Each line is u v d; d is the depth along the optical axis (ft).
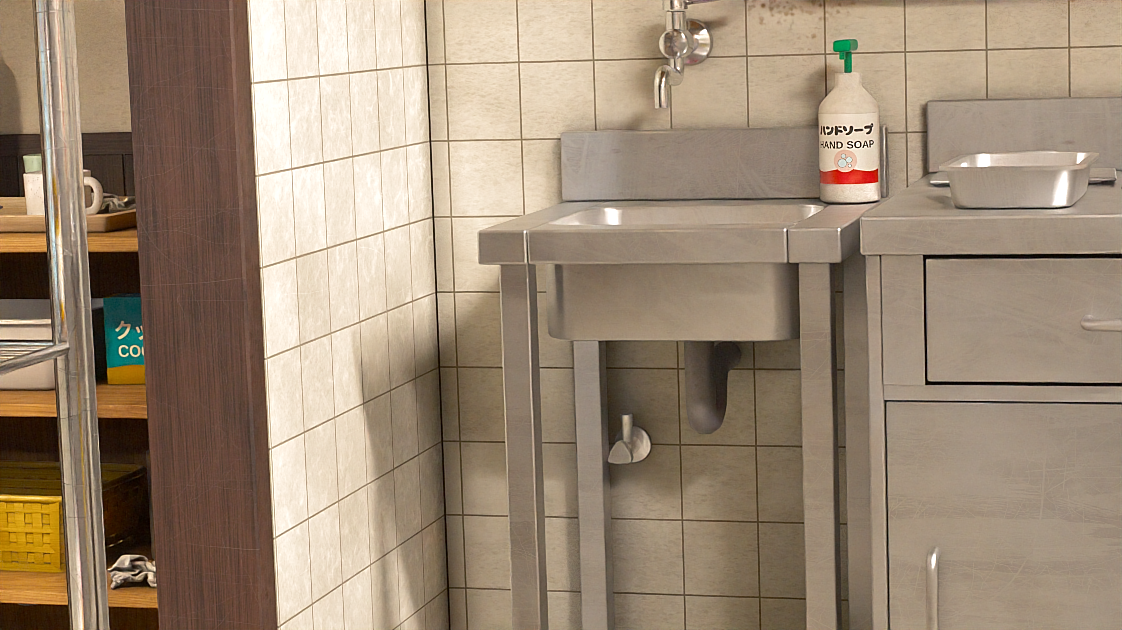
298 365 9.190
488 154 10.623
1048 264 8.142
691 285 9.300
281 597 9.029
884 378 8.342
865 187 9.875
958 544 8.374
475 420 10.796
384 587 10.121
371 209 9.964
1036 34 9.957
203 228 8.711
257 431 8.806
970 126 10.002
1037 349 8.187
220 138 8.650
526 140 10.571
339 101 9.608
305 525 9.261
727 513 10.553
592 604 10.564
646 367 10.563
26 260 11.185
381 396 10.083
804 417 9.158
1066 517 8.267
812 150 10.182
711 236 9.071
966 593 8.389
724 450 10.520
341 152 9.630
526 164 10.585
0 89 11.199
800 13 10.195
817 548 9.210
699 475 10.563
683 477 10.583
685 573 10.636
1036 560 8.312
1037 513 8.291
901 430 8.375
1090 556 8.263
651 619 10.703
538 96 10.532
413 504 10.477
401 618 10.328
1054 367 8.180
